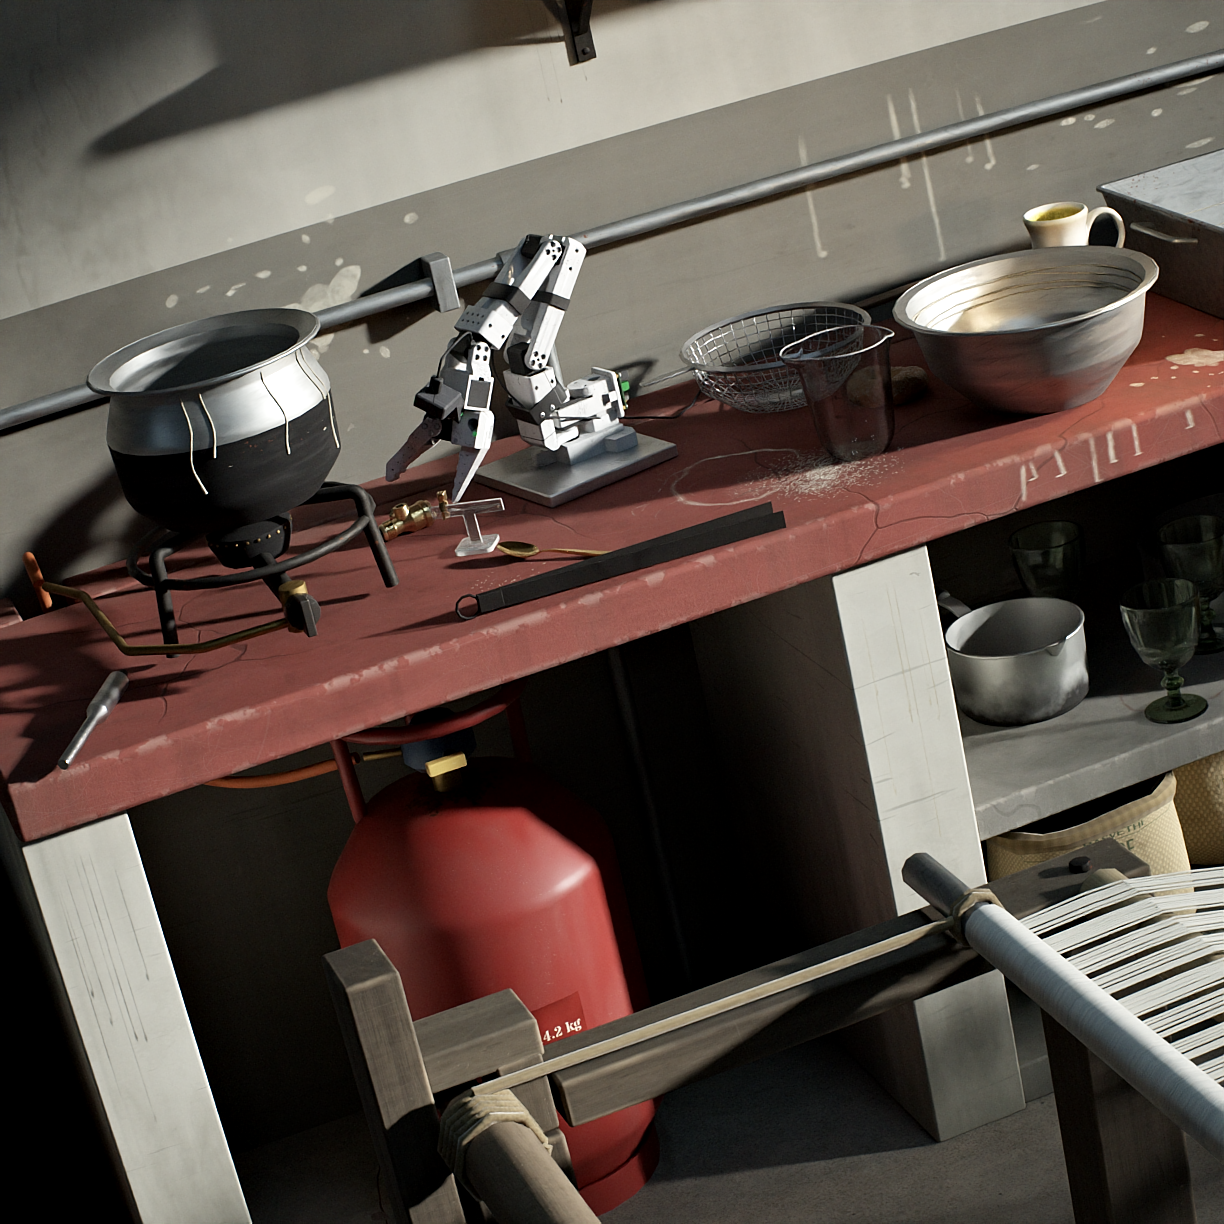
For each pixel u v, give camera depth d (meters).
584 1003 3.388
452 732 3.291
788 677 3.473
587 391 3.451
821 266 3.710
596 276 3.621
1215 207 3.687
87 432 3.473
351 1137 3.764
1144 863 2.194
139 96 3.386
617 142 3.584
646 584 3.138
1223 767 3.771
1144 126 3.800
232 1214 3.214
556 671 3.742
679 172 3.618
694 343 3.684
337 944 3.747
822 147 3.668
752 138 3.636
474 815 3.365
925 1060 3.442
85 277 3.423
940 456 3.281
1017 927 2.082
